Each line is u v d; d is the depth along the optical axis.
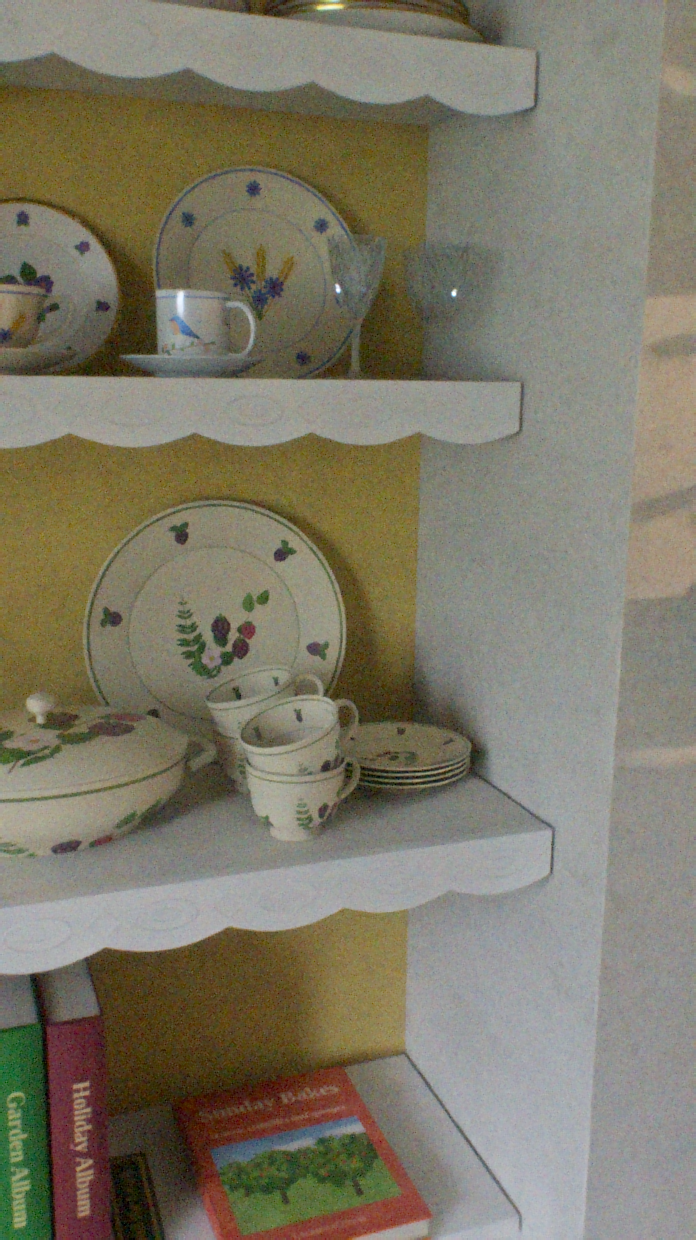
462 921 1.173
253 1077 1.285
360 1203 1.063
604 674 0.895
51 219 1.017
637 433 0.838
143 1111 1.227
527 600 1.002
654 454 0.847
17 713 0.981
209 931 0.881
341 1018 1.310
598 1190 0.982
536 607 0.988
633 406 0.836
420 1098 1.255
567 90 0.892
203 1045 1.254
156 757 0.925
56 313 1.019
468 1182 1.127
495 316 1.024
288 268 1.093
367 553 1.201
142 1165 1.143
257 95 1.004
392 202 1.131
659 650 0.886
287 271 1.093
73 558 1.093
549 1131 1.028
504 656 1.049
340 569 1.194
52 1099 0.935
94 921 0.847
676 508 0.864
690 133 0.802
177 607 1.126
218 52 0.835
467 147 1.054
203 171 1.062
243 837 0.952
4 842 0.880
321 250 1.101
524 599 1.007
